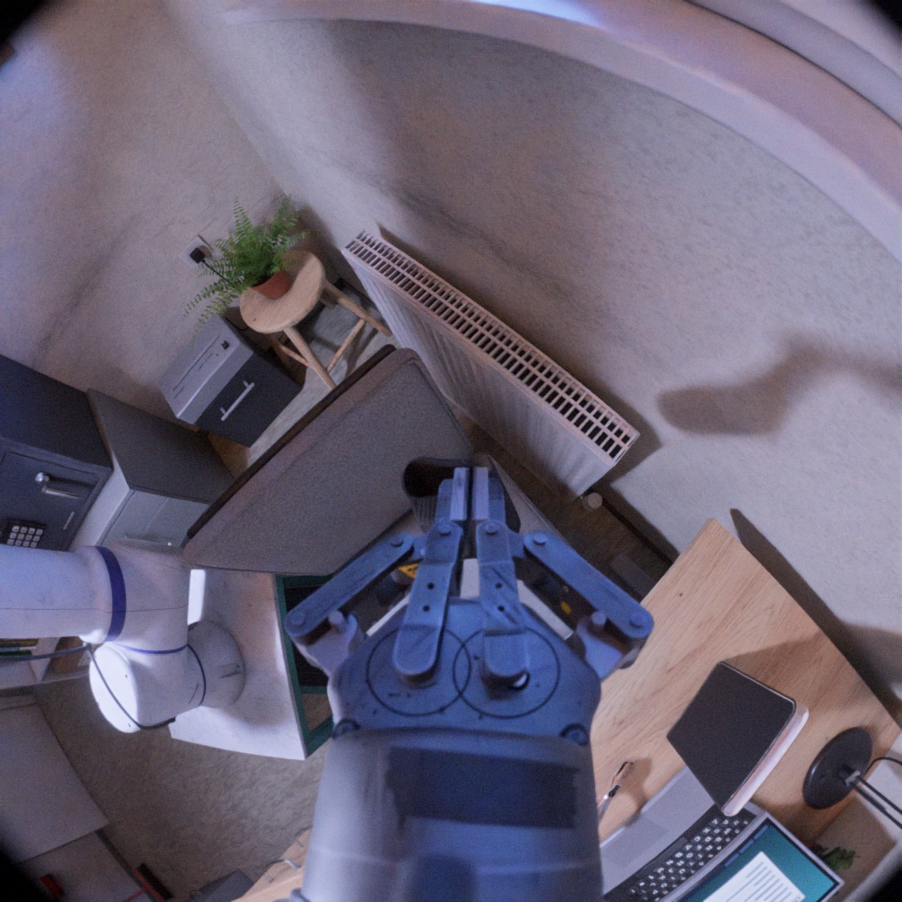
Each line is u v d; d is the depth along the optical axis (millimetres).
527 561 151
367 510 712
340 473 553
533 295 574
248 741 681
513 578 132
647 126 219
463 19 189
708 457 531
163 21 418
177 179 784
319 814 69
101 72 411
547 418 641
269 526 527
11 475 578
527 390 625
